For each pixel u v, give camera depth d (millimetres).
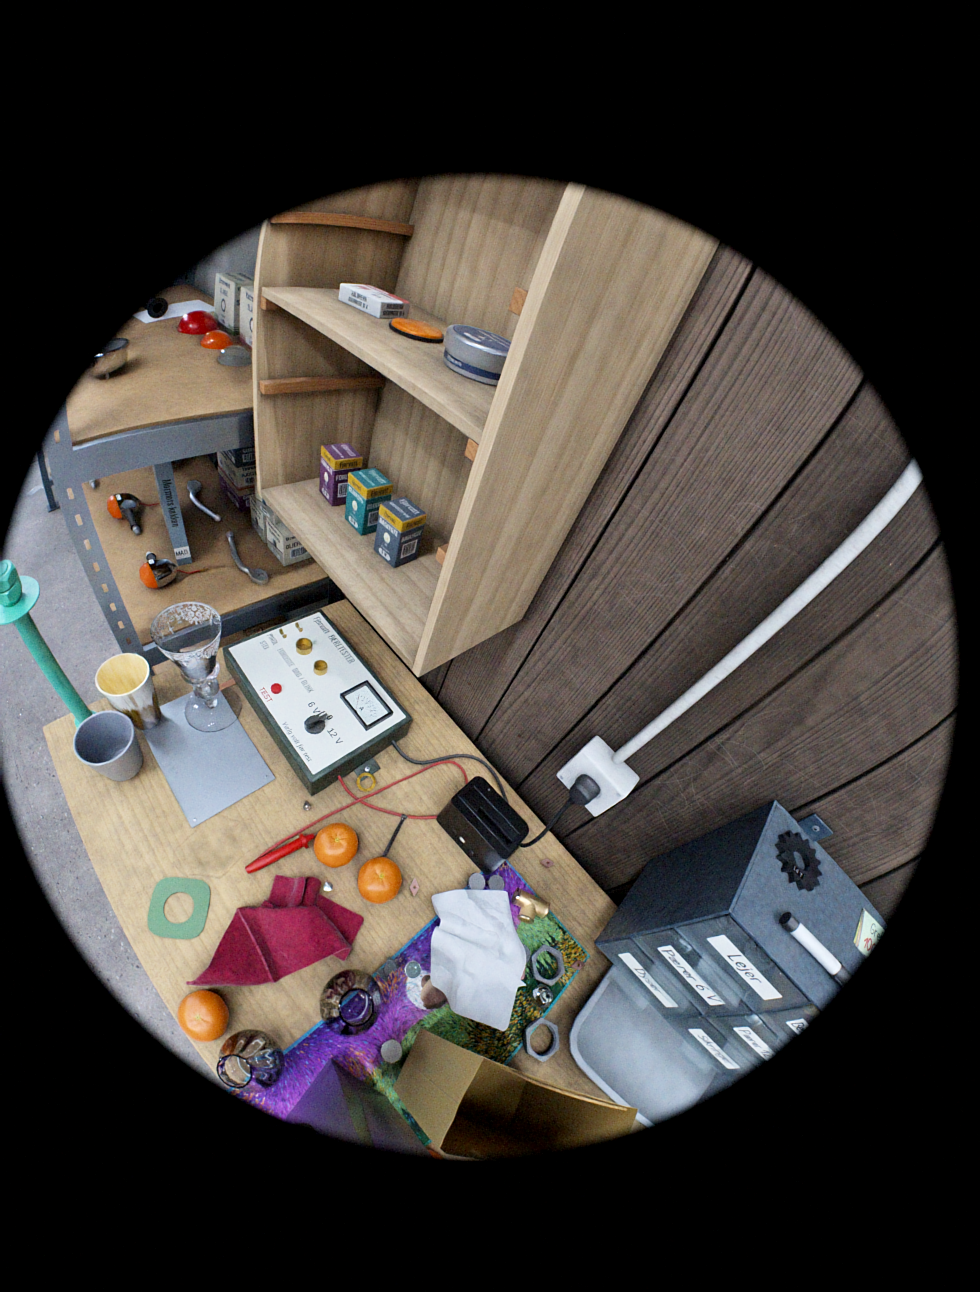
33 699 1374
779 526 345
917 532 267
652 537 435
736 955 359
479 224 395
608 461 433
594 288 237
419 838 678
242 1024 461
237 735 686
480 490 318
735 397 327
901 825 351
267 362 478
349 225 399
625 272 242
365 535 607
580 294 234
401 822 676
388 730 712
